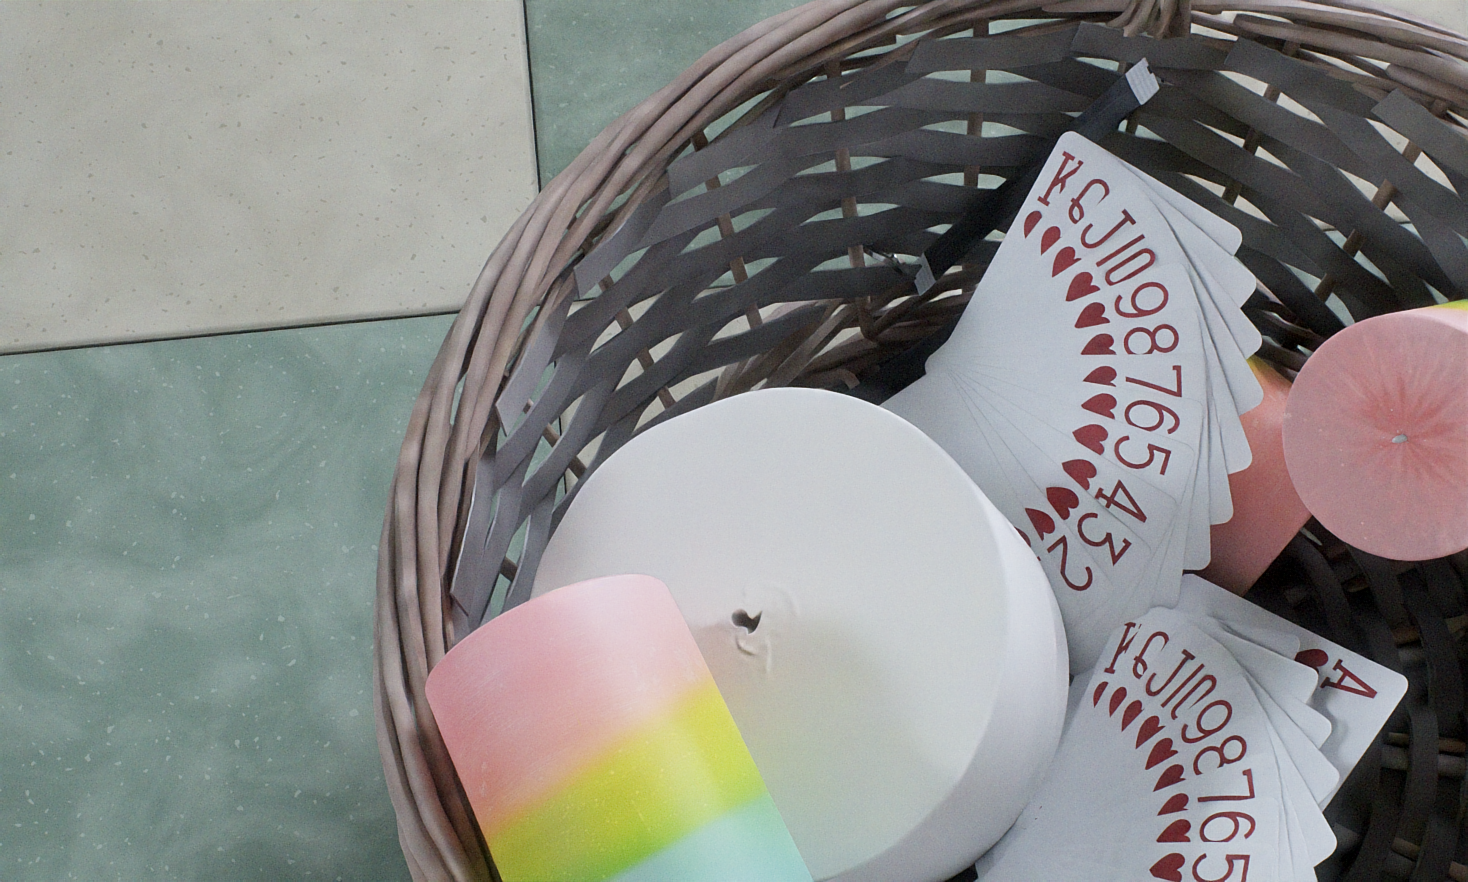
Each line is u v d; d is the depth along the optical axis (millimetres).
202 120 753
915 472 544
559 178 584
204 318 726
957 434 637
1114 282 611
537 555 613
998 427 631
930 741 526
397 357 721
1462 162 617
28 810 664
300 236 737
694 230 635
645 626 502
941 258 680
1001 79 764
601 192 585
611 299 613
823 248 669
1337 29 617
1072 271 617
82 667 681
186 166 747
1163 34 617
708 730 495
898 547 541
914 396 643
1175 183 671
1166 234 602
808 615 543
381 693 534
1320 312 683
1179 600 615
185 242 736
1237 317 596
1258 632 583
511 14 771
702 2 774
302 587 691
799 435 557
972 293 704
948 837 555
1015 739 556
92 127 752
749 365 695
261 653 683
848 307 702
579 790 479
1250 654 579
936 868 582
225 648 683
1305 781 545
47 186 743
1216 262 597
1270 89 632
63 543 696
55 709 676
